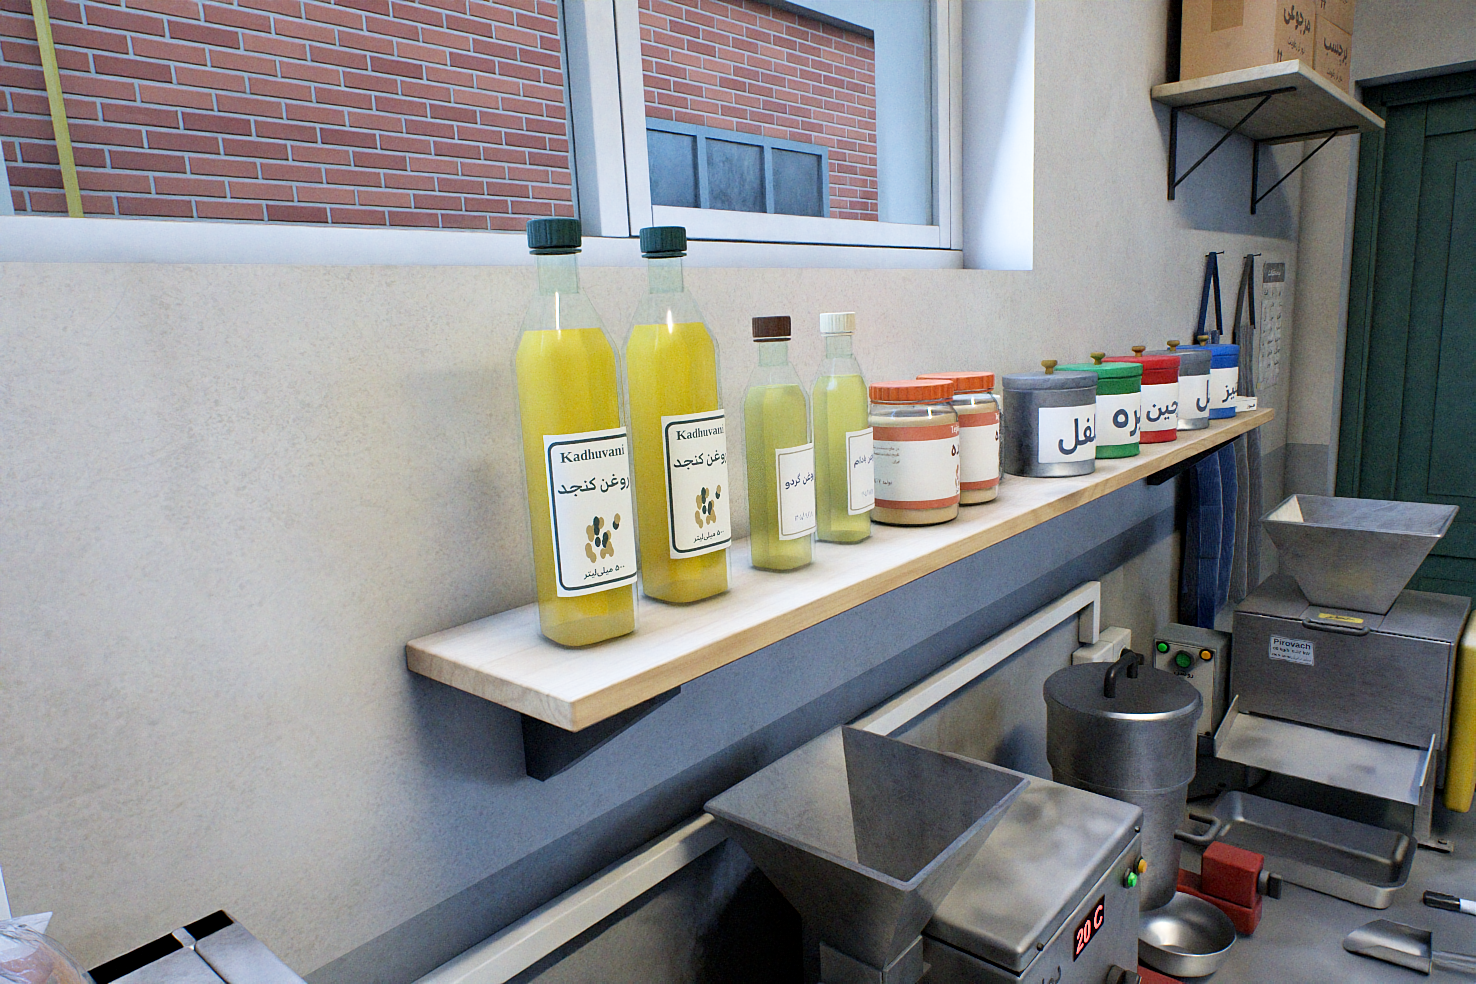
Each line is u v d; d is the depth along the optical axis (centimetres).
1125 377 123.4
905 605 115.5
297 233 68.0
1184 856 150.7
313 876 62.2
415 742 66.9
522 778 74.2
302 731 60.7
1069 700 121.4
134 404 52.0
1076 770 121.7
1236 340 210.5
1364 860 146.9
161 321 52.7
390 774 65.7
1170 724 116.1
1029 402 113.4
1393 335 252.1
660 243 66.5
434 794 68.4
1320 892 140.0
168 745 54.9
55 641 50.3
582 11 85.3
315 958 62.8
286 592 59.2
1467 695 145.6
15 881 49.9
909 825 89.1
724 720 91.9
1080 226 144.1
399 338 63.3
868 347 104.6
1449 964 123.9
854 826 92.5
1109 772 118.8
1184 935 130.1
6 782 49.2
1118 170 153.3
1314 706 155.3
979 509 98.3
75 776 51.5
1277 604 161.6
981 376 97.9
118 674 52.6
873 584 76.3
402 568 65.0
